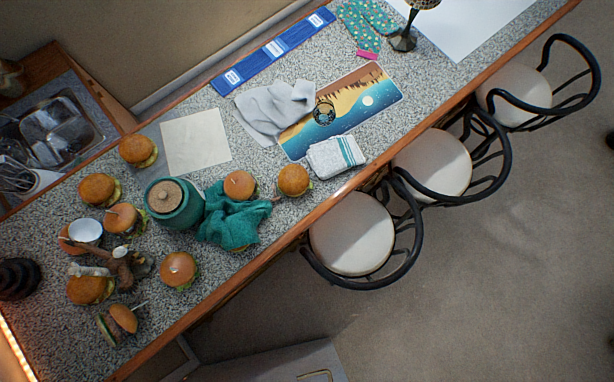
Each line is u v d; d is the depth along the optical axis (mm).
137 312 989
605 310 1999
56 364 947
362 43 1267
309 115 1180
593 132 2340
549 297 2017
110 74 1956
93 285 941
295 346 1863
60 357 952
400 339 1942
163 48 2065
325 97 1201
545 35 2577
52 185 1096
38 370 942
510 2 1337
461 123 2351
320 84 1221
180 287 992
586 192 2212
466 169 1399
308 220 1071
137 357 951
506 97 1311
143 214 1056
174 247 1045
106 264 892
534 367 1906
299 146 1145
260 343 1928
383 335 1947
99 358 953
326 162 1100
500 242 2111
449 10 1323
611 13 2645
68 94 1506
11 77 1429
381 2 1333
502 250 2096
